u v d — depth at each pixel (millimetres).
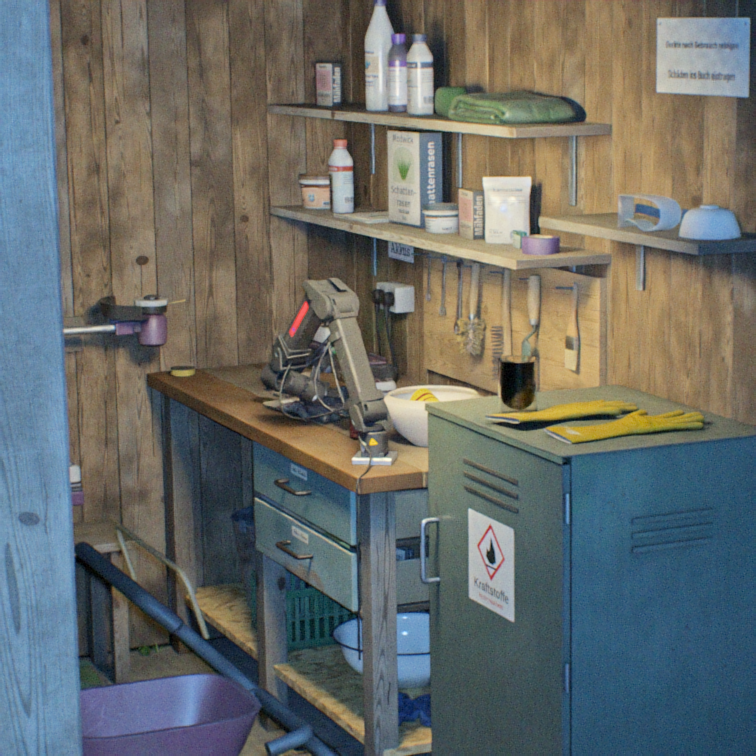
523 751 4137
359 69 5788
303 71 5848
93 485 5797
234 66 5763
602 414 4206
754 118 4043
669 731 4076
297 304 5957
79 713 2198
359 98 5806
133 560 5882
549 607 3978
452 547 4360
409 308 5589
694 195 4265
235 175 5817
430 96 5098
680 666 4061
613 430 4046
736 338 4170
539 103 4611
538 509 3984
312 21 5834
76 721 2195
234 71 5765
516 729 4158
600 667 3986
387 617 4552
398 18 5519
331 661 5235
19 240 2085
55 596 2163
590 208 4666
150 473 5860
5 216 2075
